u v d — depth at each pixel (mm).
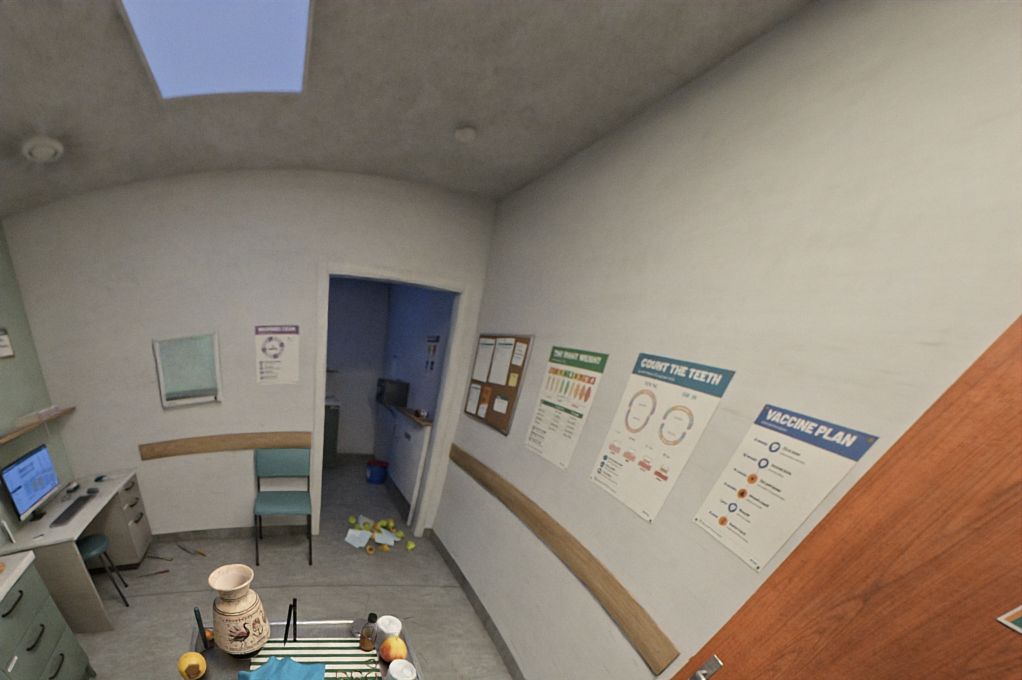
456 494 2397
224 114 509
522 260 984
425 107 446
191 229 1096
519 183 723
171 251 1183
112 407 1934
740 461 488
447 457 2400
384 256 1269
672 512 768
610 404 891
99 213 923
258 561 2607
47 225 898
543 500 1467
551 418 1247
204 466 2411
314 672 818
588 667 1298
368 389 3769
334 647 883
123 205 919
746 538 527
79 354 1581
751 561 525
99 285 1258
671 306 496
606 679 1189
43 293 1200
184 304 1463
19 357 1351
